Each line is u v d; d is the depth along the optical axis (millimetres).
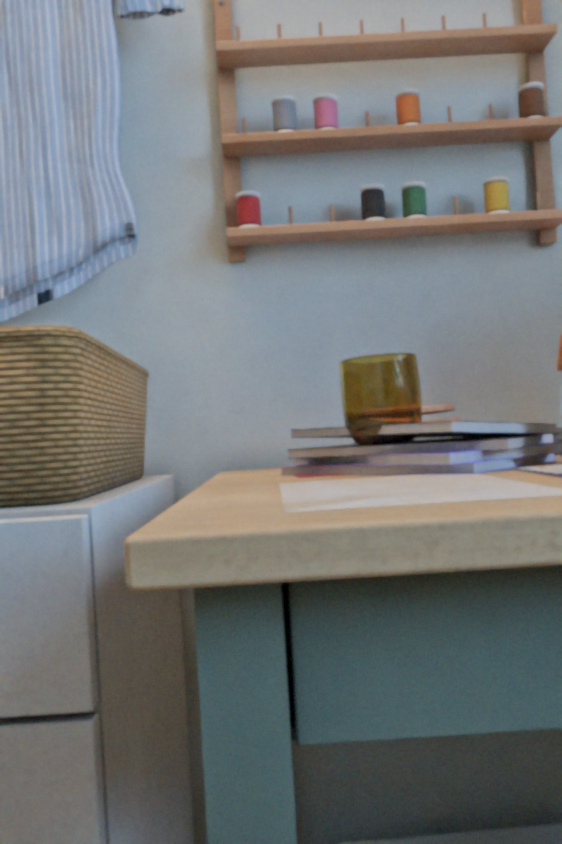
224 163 936
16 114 885
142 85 951
